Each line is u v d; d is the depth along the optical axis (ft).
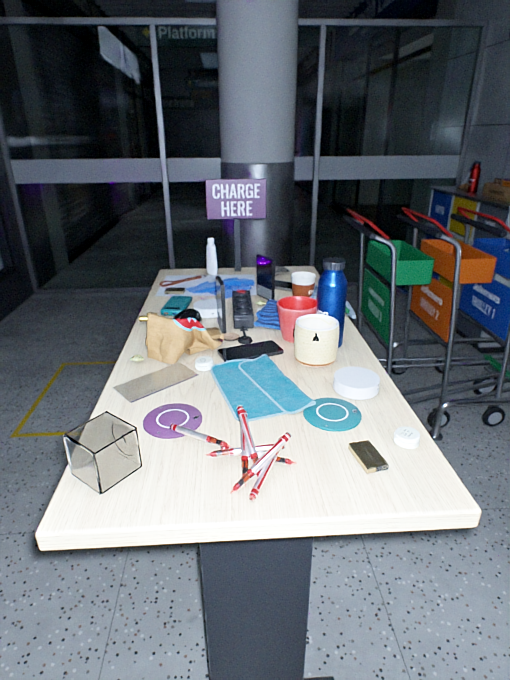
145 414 2.783
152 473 2.295
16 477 6.753
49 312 13.094
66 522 2.008
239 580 2.917
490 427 7.817
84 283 15.659
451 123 14.407
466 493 2.152
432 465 2.336
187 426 2.641
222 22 9.404
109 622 4.727
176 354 3.386
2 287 12.613
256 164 10.178
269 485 2.211
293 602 3.039
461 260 6.813
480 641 4.524
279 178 10.443
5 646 4.512
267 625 3.125
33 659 4.398
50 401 8.687
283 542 2.796
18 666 4.341
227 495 2.151
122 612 4.826
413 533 5.753
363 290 8.458
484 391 8.646
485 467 6.881
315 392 3.006
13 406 8.535
